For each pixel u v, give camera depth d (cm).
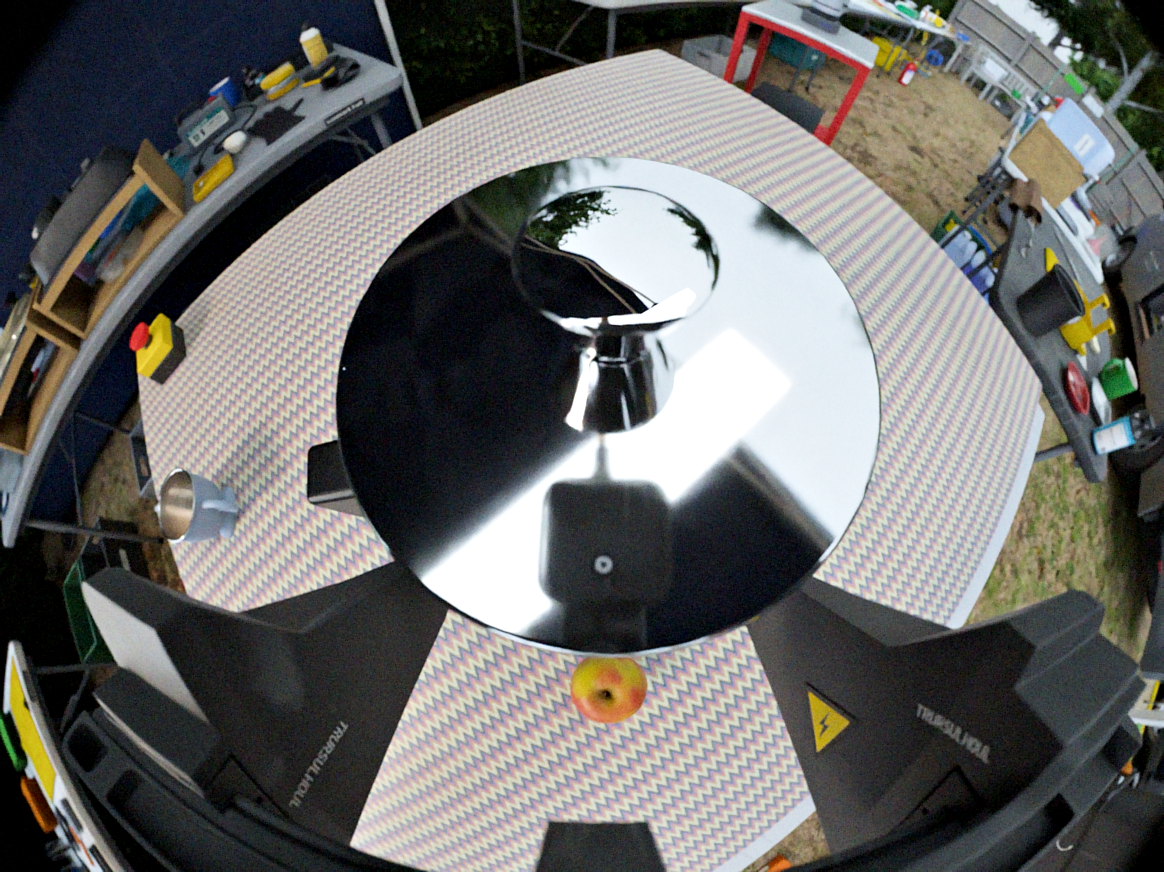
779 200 46.1
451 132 48.3
